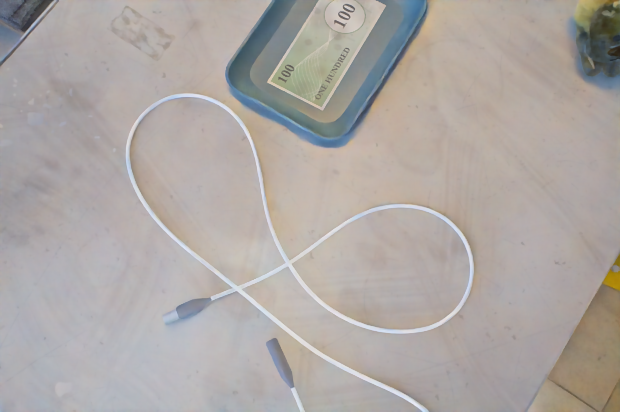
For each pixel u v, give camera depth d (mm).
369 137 525
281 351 470
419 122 526
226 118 537
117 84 551
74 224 517
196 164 526
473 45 543
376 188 512
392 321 481
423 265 492
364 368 472
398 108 531
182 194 519
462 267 490
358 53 543
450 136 521
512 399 461
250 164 524
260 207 513
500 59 538
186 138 533
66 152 535
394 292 487
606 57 515
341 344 478
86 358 486
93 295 500
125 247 509
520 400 460
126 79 552
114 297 498
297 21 555
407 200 508
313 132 512
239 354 480
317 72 539
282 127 532
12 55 565
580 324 1381
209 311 491
